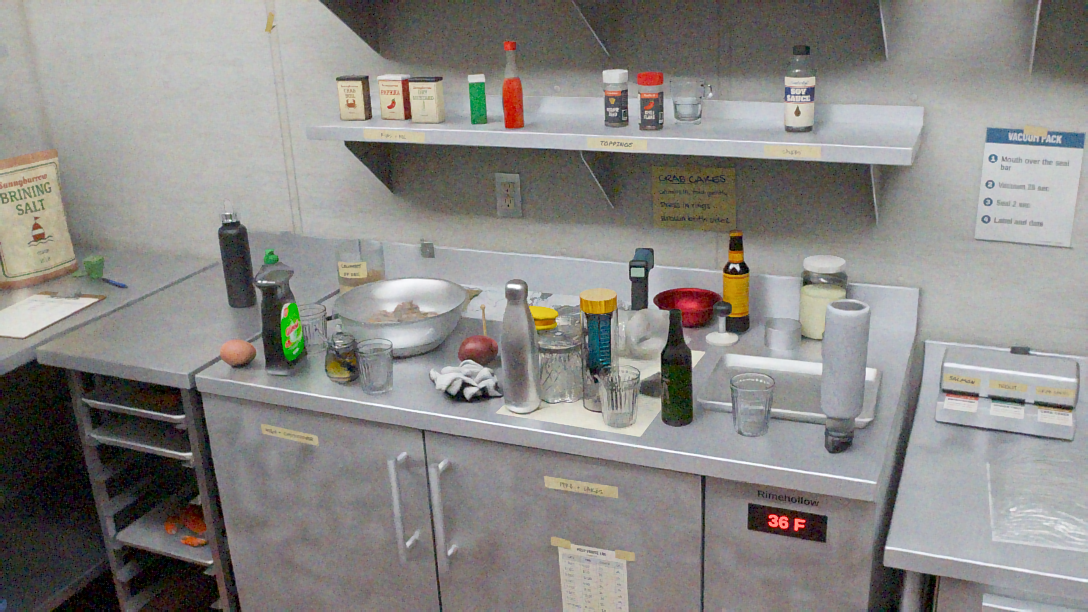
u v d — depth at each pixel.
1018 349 2.219
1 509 3.077
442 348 2.336
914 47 2.117
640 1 2.315
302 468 2.228
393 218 2.779
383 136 2.419
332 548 2.275
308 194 2.866
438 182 2.685
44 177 2.921
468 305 2.587
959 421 2.116
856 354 1.712
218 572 2.509
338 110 2.734
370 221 2.813
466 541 2.110
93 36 2.988
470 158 2.624
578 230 2.571
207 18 2.803
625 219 2.510
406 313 2.366
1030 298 2.192
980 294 2.232
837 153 2.016
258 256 2.994
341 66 2.684
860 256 2.310
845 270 2.335
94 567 2.771
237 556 2.414
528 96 2.494
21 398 3.202
